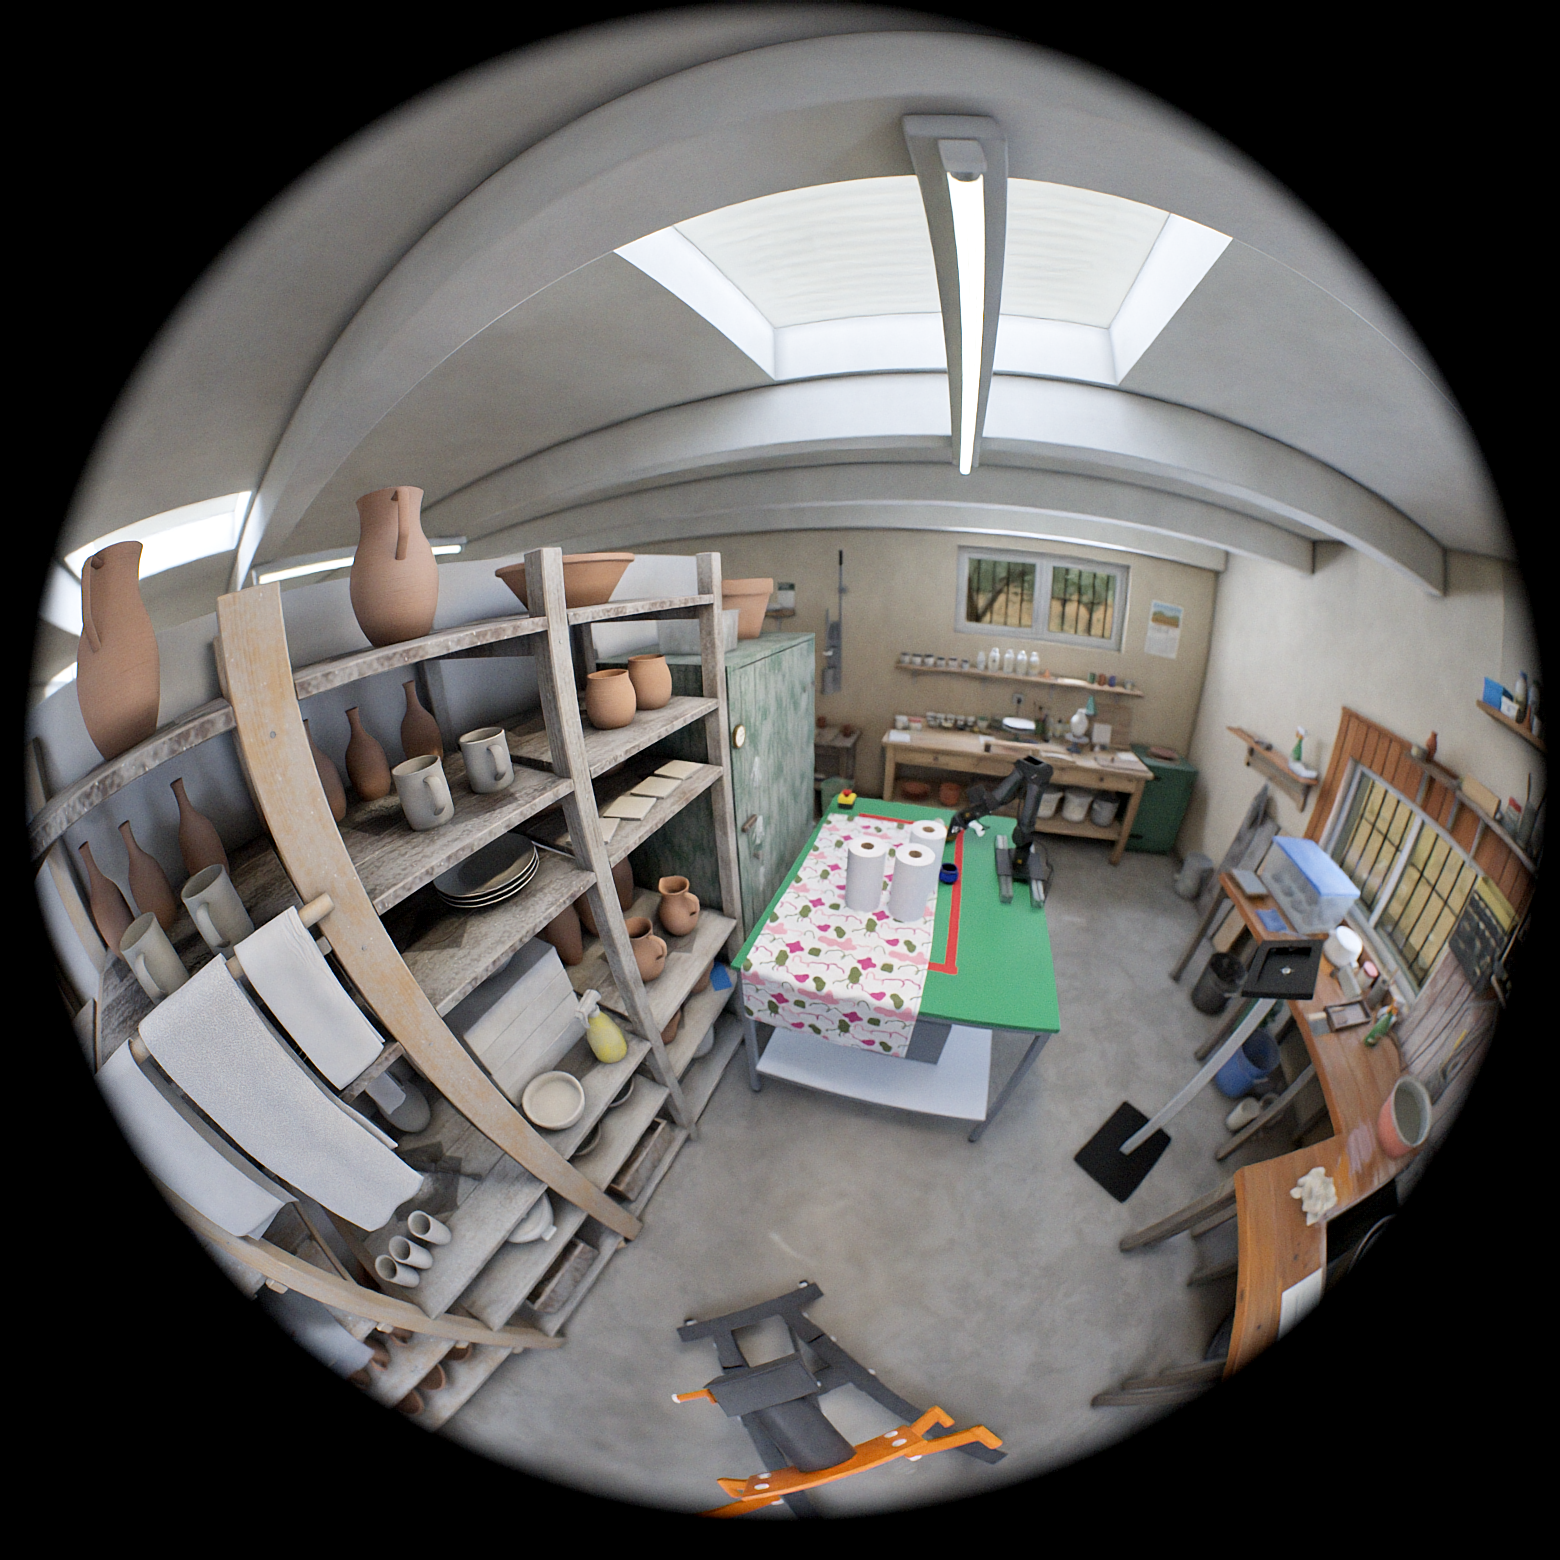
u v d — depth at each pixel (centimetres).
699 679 128.4
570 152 12.6
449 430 98.1
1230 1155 76.2
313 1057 25.3
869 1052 152.1
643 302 60.0
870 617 353.0
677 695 133.1
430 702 85.2
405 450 99.3
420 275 22.5
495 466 148.2
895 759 321.5
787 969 122.6
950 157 10.7
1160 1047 143.0
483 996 77.2
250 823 46.4
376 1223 22.2
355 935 36.5
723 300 73.2
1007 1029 100.2
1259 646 187.6
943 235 23.2
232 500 75.0
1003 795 158.0
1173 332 41.8
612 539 389.3
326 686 32.6
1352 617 96.0
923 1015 106.5
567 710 70.7
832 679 378.5
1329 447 41.3
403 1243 31.8
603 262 43.8
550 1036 91.4
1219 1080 111.0
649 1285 75.8
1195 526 150.8
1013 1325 51.6
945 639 338.3
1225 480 73.3
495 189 15.3
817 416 110.8
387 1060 37.4
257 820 48.0
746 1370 28.1
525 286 30.0
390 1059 37.9
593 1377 35.1
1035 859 159.5
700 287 64.4
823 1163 125.6
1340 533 58.2
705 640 116.5
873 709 380.7
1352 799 104.8
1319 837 122.9
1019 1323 51.6
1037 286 60.0
